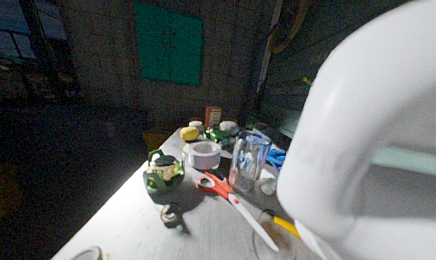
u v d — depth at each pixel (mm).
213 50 1200
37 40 1876
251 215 177
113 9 938
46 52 1995
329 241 60
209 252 129
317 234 64
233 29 1147
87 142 770
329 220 56
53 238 573
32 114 634
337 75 55
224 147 438
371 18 237
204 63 1239
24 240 540
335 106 52
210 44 1173
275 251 138
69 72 2635
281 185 90
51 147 742
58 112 718
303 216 68
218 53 1219
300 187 68
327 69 64
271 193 222
